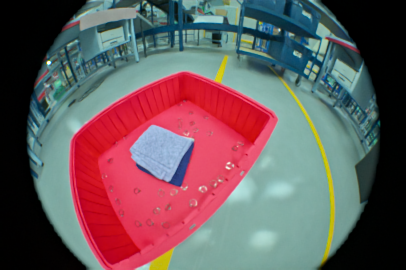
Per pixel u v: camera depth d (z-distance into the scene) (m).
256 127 0.338
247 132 0.381
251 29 1.019
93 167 0.248
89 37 0.373
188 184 0.293
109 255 0.059
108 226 0.133
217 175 0.313
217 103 0.409
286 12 0.372
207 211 0.132
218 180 0.300
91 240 0.056
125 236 0.156
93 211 0.123
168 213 0.237
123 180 0.278
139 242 0.166
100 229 0.101
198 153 0.358
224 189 0.154
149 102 0.400
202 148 0.371
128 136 0.389
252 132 0.363
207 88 0.399
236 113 0.370
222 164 0.336
